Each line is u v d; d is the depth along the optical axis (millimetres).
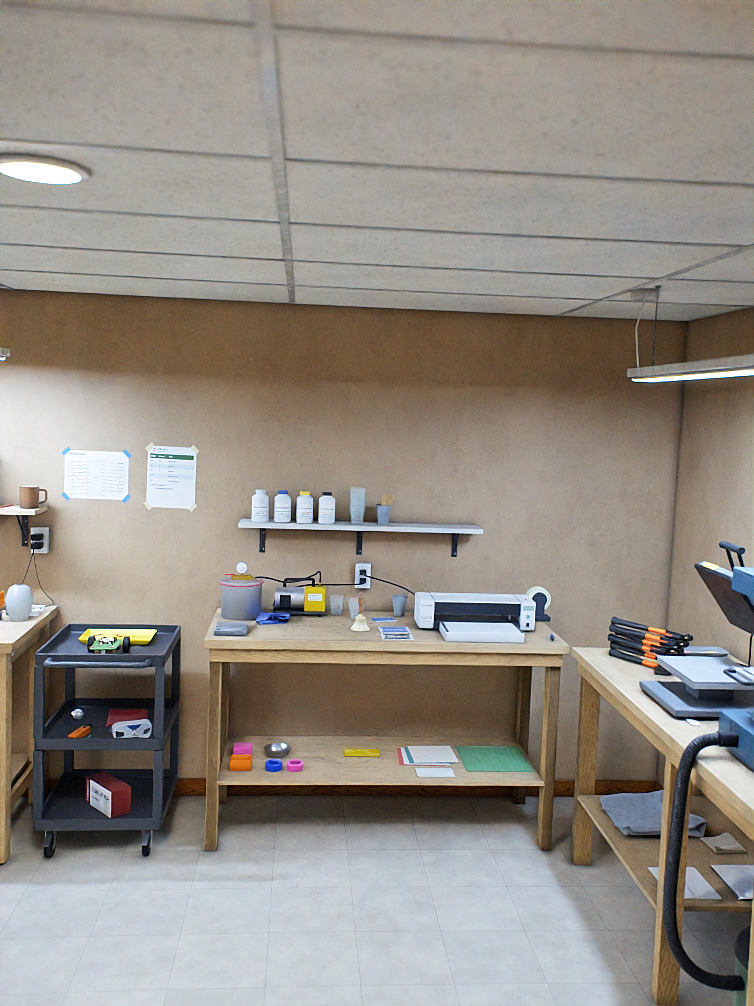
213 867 3751
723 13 1076
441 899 3571
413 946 3257
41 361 4159
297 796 4449
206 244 2739
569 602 4476
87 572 4273
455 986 3046
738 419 3847
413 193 1995
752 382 3740
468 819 4271
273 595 4354
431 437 4337
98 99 1461
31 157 1808
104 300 4153
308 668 4405
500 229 2349
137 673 4341
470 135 1566
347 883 3662
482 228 2344
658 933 2990
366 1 1073
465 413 4339
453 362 4309
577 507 4430
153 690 4355
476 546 4410
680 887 2962
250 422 4262
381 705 4453
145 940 3240
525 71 1270
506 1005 2962
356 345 4264
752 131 1502
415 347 4287
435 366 4304
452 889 3648
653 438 4425
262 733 4420
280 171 1839
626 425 4407
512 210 2126
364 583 4346
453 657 3860
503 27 1130
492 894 3623
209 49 1236
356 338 4261
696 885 3152
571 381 4364
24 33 1214
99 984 2996
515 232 2381
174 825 4106
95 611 4294
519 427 4366
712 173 1759
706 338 4175
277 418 4270
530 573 4445
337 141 1630
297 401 4269
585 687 3806
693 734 2845
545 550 4439
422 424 4327
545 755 3957
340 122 1522
